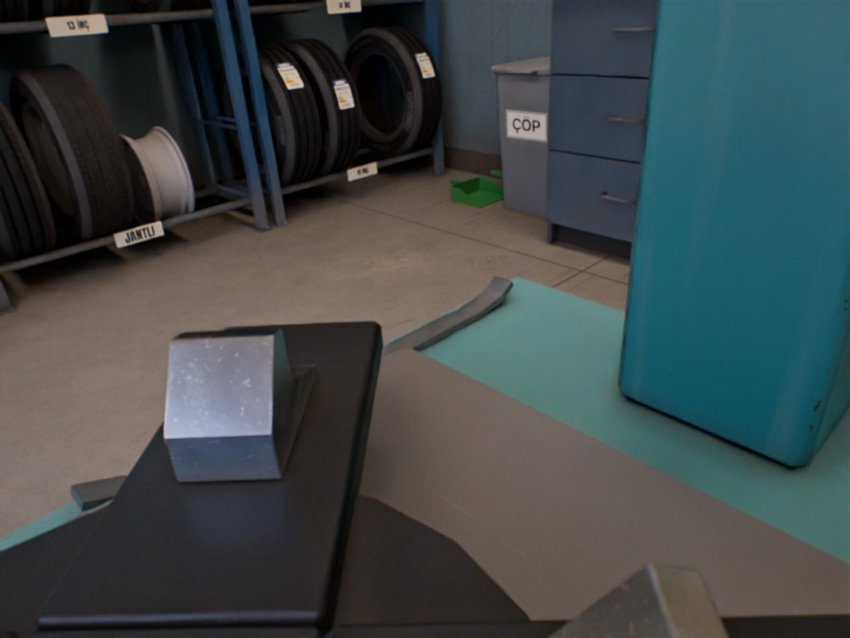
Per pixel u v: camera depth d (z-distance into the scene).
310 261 2.342
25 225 2.010
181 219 2.468
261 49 2.553
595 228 2.156
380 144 3.256
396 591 0.218
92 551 0.226
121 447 1.404
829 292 0.322
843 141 0.293
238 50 2.588
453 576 0.222
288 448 0.262
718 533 0.297
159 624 0.201
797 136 0.306
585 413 0.442
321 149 2.779
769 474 0.377
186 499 0.247
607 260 2.180
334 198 3.069
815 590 0.266
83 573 0.217
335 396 0.305
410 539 0.238
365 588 0.220
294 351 0.347
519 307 0.595
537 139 2.490
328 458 0.264
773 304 0.345
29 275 2.390
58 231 2.443
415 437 0.375
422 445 0.368
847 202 0.301
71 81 2.067
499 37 2.895
